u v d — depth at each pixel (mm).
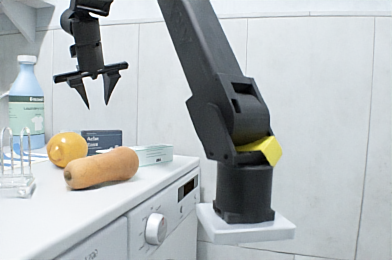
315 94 752
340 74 731
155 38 861
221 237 298
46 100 986
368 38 705
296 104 767
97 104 931
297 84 762
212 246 863
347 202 750
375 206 731
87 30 622
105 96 739
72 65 946
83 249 341
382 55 700
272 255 815
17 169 587
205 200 857
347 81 728
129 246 451
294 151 778
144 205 493
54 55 964
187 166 703
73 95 954
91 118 941
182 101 853
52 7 959
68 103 962
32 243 286
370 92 715
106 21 900
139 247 480
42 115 848
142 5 869
